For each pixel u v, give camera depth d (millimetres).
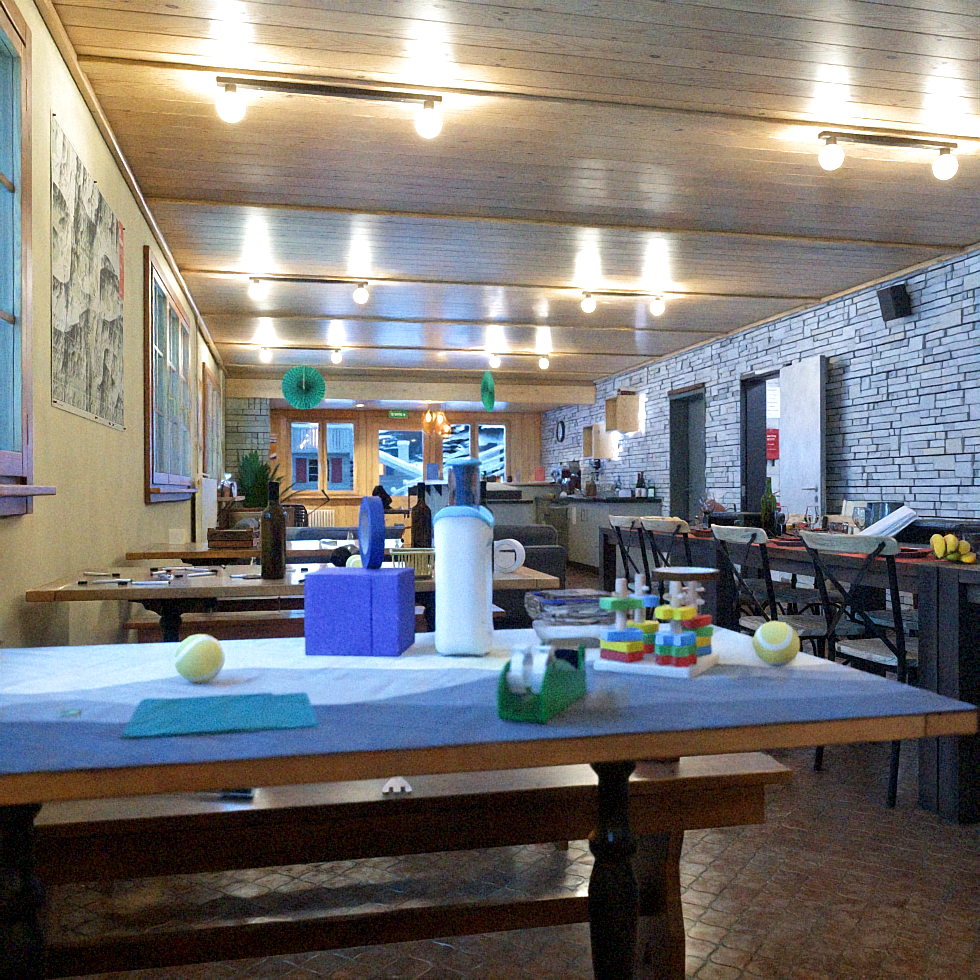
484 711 1123
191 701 1162
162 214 5078
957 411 5971
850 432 7121
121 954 1717
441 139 4012
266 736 1012
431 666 1411
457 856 2578
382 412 15062
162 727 1034
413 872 2471
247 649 1568
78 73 3276
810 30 3064
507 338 9309
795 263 6248
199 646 1274
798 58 3265
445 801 1718
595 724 1058
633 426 11215
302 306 7643
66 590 2536
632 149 4139
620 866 1397
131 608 4557
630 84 3473
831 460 7391
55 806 1664
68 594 2536
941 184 4626
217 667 1286
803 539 3349
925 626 2932
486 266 6302
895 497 6573
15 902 1202
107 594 2558
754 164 4336
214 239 5590
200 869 1629
